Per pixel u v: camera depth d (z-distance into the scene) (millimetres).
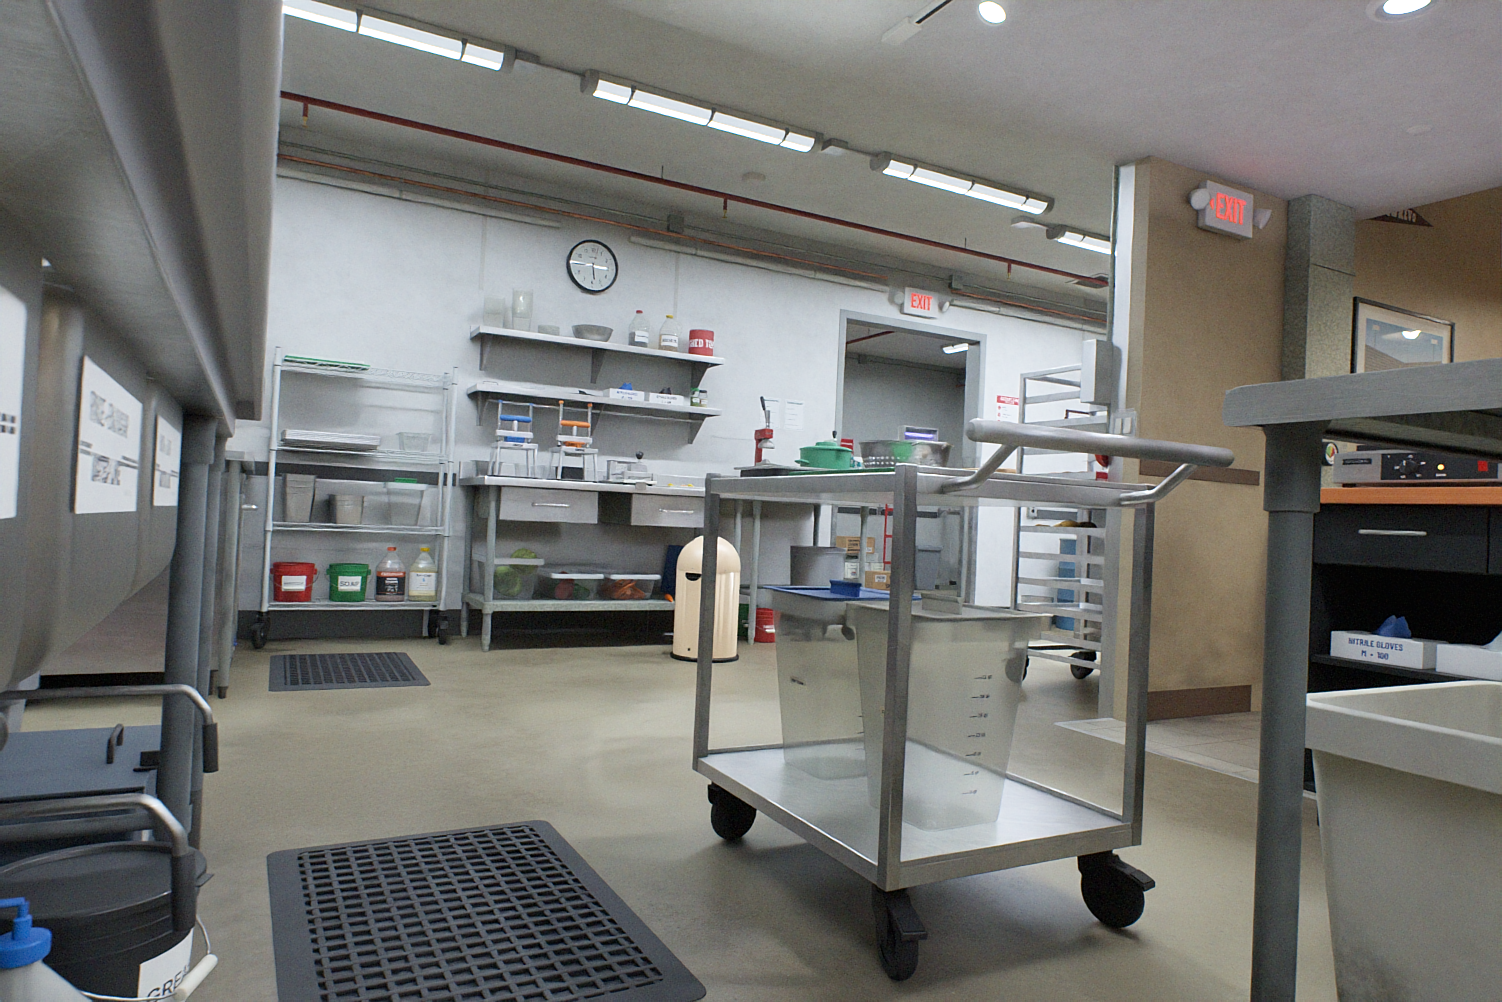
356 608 4750
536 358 5495
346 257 5003
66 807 696
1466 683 1175
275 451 4569
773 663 4805
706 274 6015
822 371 6441
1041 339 7414
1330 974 1619
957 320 7005
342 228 4992
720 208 5841
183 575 1346
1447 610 2698
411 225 5158
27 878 1181
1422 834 895
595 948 1576
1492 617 2600
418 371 5182
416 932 1597
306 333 4914
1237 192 3936
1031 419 7370
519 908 1709
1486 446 1134
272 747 2757
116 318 615
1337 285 4173
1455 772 848
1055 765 2978
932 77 3183
